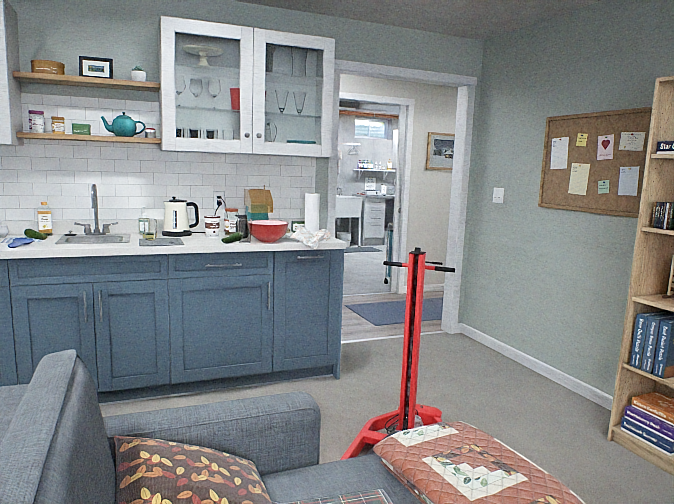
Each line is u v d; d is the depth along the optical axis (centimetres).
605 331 296.7
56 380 104.3
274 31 299.4
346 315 469.8
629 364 249.3
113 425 139.5
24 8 276.5
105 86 291.6
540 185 338.9
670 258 251.4
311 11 334.3
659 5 257.9
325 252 307.2
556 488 130.2
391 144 948.3
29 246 254.4
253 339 300.1
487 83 389.2
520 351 364.9
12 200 289.9
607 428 272.0
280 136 342.0
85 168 301.7
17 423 87.7
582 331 312.5
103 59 287.0
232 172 335.2
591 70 299.4
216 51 299.2
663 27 256.5
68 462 82.1
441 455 143.8
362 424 268.9
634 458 242.9
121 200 312.4
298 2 316.8
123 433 137.8
